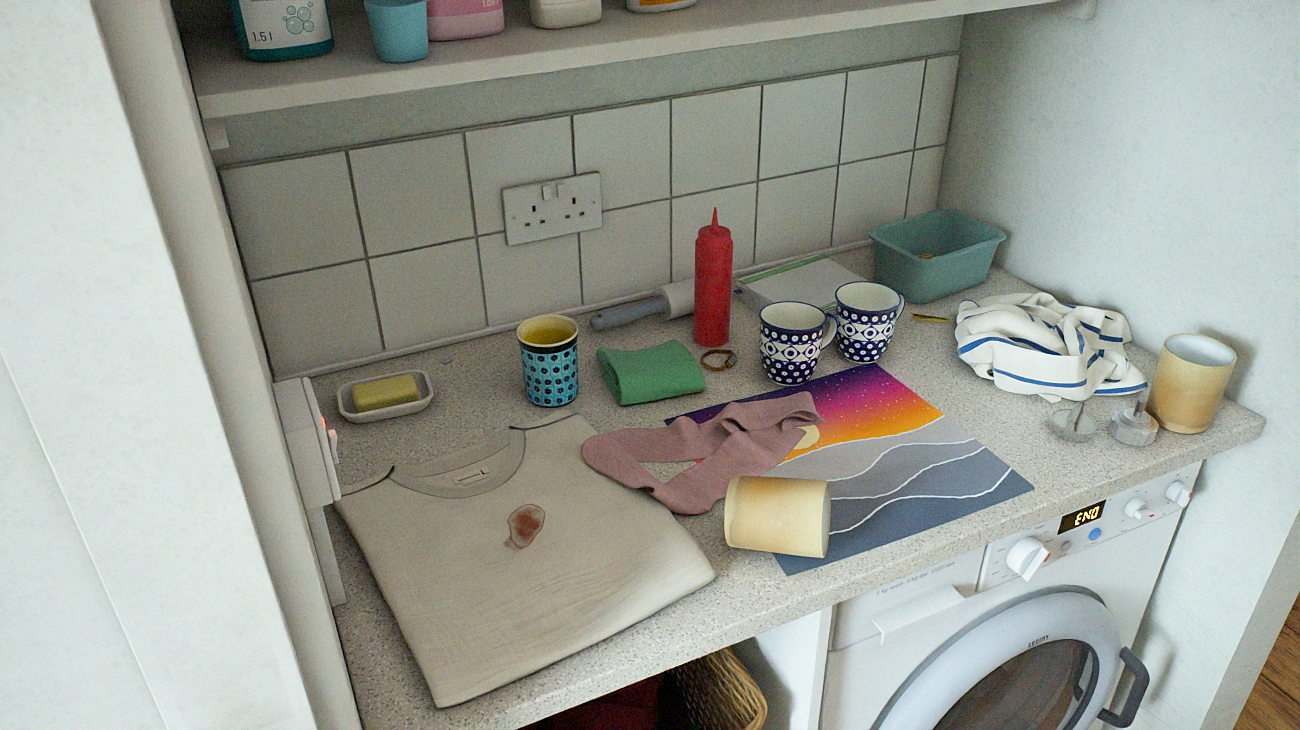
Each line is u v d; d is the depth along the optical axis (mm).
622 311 1414
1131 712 1409
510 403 1279
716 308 1357
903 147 1606
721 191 1490
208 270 510
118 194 456
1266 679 1985
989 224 1603
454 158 1279
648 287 1518
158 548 555
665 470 1156
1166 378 1186
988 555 1184
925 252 1604
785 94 1455
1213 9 1167
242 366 544
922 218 1569
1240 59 1152
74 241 458
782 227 1577
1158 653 1494
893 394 1285
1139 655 1531
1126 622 1456
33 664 566
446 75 958
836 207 1606
